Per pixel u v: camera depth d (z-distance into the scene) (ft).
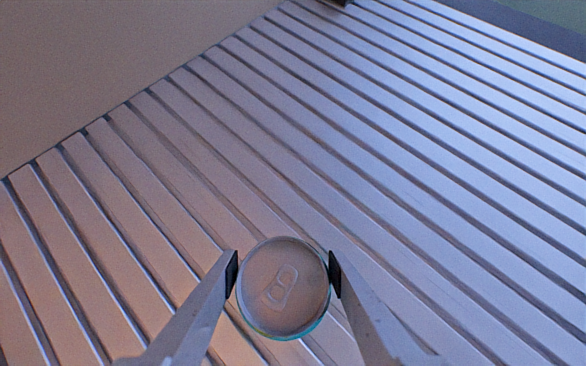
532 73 1.265
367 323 0.342
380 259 0.911
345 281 0.463
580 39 5.251
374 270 0.871
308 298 0.515
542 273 0.886
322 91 1.267
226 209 0.990
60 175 1.082
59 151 1.156
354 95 1.236
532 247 0.889
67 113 1.109
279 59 1.370
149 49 1.194
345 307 0.463
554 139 1.108
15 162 1.081
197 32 1.317
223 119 1.193
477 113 1.163
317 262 0.547
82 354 0.787
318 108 1.206
